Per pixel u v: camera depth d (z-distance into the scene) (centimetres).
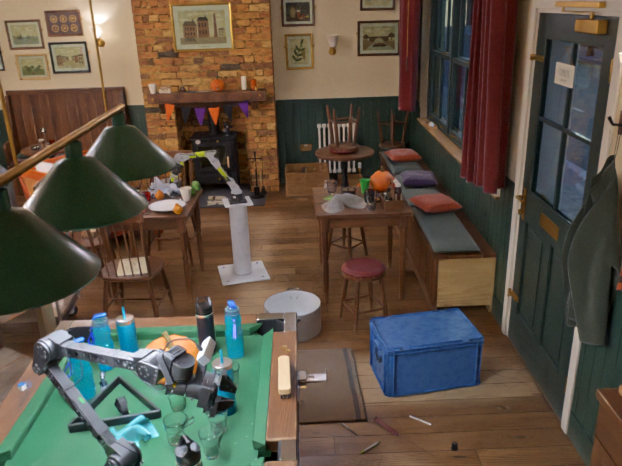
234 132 744.4
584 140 294.8
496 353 398.0
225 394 218.7
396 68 733.8
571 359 312.2
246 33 680.1
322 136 761.8
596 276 267.1
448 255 433.5
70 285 119.3
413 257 524.6
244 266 517.4
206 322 253.2
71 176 156.9
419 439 323.3
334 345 413.2
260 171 737.5
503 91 378.9
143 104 742.1
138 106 742.2
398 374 353.4
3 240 116.4
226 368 215.4
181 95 683.4
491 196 440.5
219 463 199.8
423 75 683.9
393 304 465.4
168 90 687.9
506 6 355.1
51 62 719.7
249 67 692.7
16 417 219.0
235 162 731.5
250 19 675.1
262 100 688.0
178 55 687.1
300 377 268.1
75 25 706.8
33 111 737.6
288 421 212.4
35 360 178.3
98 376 248.8
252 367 251.4
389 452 314.7
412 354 350.2
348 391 363.0
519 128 378.7
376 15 711.4
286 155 769.8
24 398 229.5
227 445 207.8
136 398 234.1
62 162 159.4
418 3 639.2
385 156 686.2
